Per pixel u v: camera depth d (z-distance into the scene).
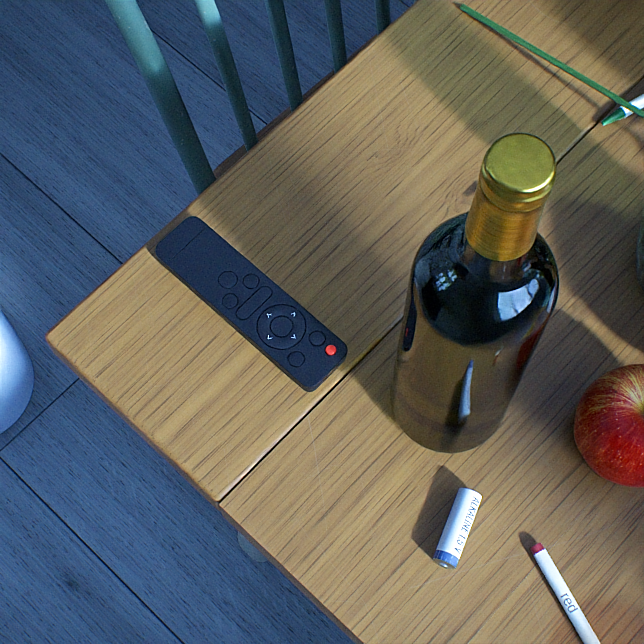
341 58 1.151
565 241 0.795
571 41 0.859
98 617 1.437
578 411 0.710
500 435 0.742
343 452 0.738
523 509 0.723
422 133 0.829
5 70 1.752
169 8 1.794
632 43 0.858
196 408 0.751
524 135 0.475
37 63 1.756
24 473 1.509
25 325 1.590
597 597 0.702
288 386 0.756
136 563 1.462
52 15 1.790
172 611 1.439
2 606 1.443
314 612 1.437
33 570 1.460
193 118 1.716
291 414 0.748
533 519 0.721
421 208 0.806
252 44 1.766
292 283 0.784
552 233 0.797
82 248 1.635
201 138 1.703
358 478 0.732
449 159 0.821
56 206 1.661
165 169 1.683
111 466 1.511
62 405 1.544
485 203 0.487
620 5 0.871
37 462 1.514
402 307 0.777
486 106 0.838
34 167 1.686
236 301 0.760
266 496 0.728
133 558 1.465
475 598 0.702
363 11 1.788
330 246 0.795
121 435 1.528
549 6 0.871
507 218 0.486
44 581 1.454
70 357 0.766
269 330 0.752
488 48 0.857
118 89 1.737
